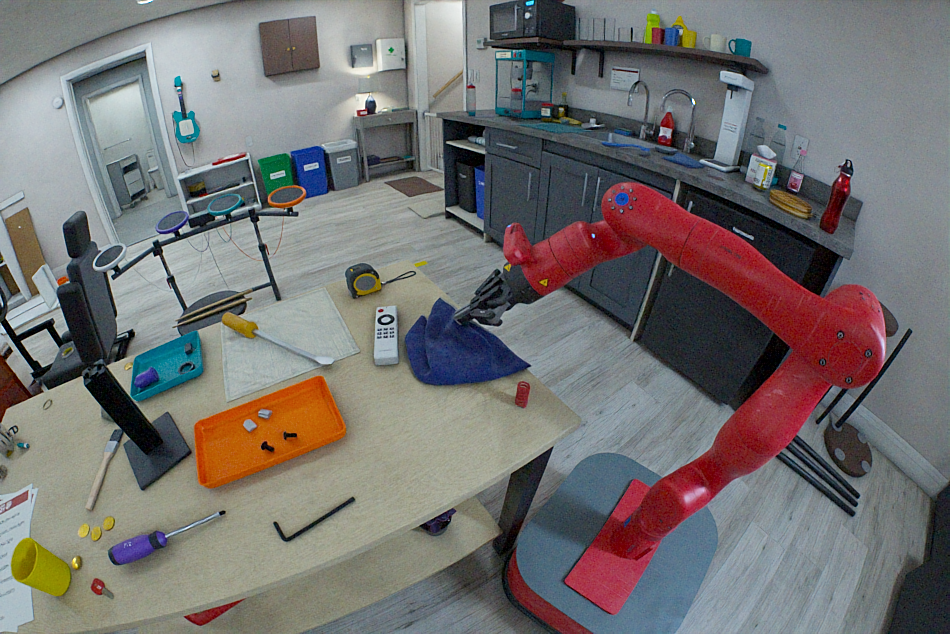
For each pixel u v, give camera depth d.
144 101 3.608
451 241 2.668
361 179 4.184
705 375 1.352
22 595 0.167
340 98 3.593
